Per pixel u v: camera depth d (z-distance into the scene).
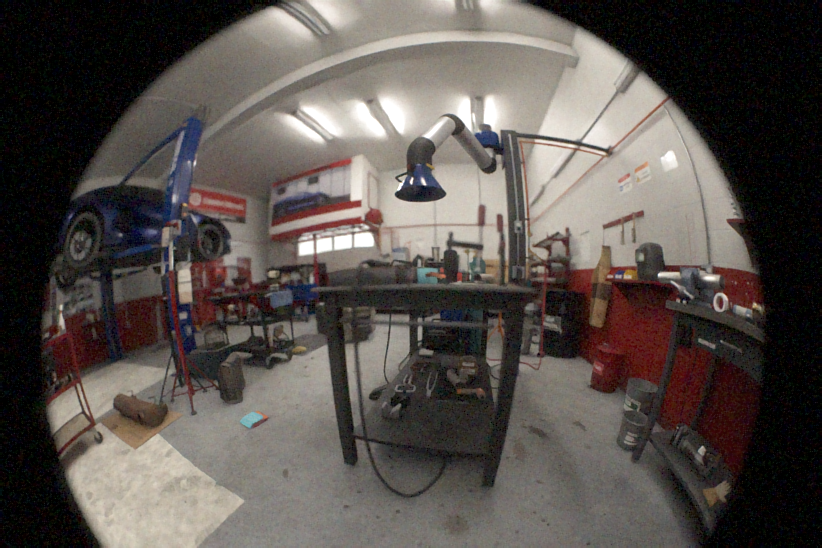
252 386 2.018
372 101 2.729
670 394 1.007
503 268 0.764
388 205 6.062
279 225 5.849
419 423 1.140
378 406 1.309
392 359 2.801
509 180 1.785
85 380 1.499
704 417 0.616
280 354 3.032
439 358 2.109
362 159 4.817
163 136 1.715
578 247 2.659
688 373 0.837
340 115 3.090
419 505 0.882
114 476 0.559
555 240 3.013
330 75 1.787
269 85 1.813
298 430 1.407
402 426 1.117
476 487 0.960
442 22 0.975
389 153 4.798
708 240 0.524
